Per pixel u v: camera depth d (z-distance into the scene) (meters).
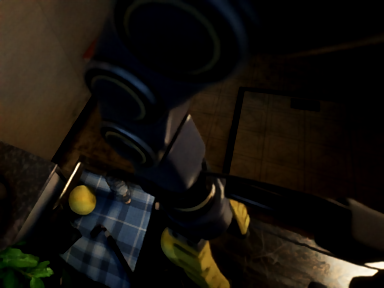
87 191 0.623
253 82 1.643
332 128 1.285
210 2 0.071
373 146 1.171
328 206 0.151
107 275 0.530
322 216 0.151
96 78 0.134
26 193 0.740
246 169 1.291
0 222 0.698
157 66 0.097
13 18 1.476
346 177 1.126
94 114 1.954
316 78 1.508
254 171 1.272
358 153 1.173
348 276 0.410
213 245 0.504
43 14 1.646
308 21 0.058
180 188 0.177
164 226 0.558
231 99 1.613
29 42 1.565
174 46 0.083
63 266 0.573
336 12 0.054
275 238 0.479
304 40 0.063
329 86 1.445
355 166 1.142
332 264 0.429
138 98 0.122
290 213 0.158
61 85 1.777
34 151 1.604
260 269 0.457
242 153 1.354
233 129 1.465
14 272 0.479
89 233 0.603
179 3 0.076
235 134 1.440
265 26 0.065
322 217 0.151
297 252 0.455
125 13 0.093
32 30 1.581
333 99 1.385
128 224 0.586
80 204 0.608
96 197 0.661
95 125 1.871
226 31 0.073
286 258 0.455
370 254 0.131
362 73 1.432
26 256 0.438
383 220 0.139
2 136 1.431
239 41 0.073
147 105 0.122
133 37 0.094
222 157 1.377
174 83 0.105
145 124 0.134
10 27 1.462
